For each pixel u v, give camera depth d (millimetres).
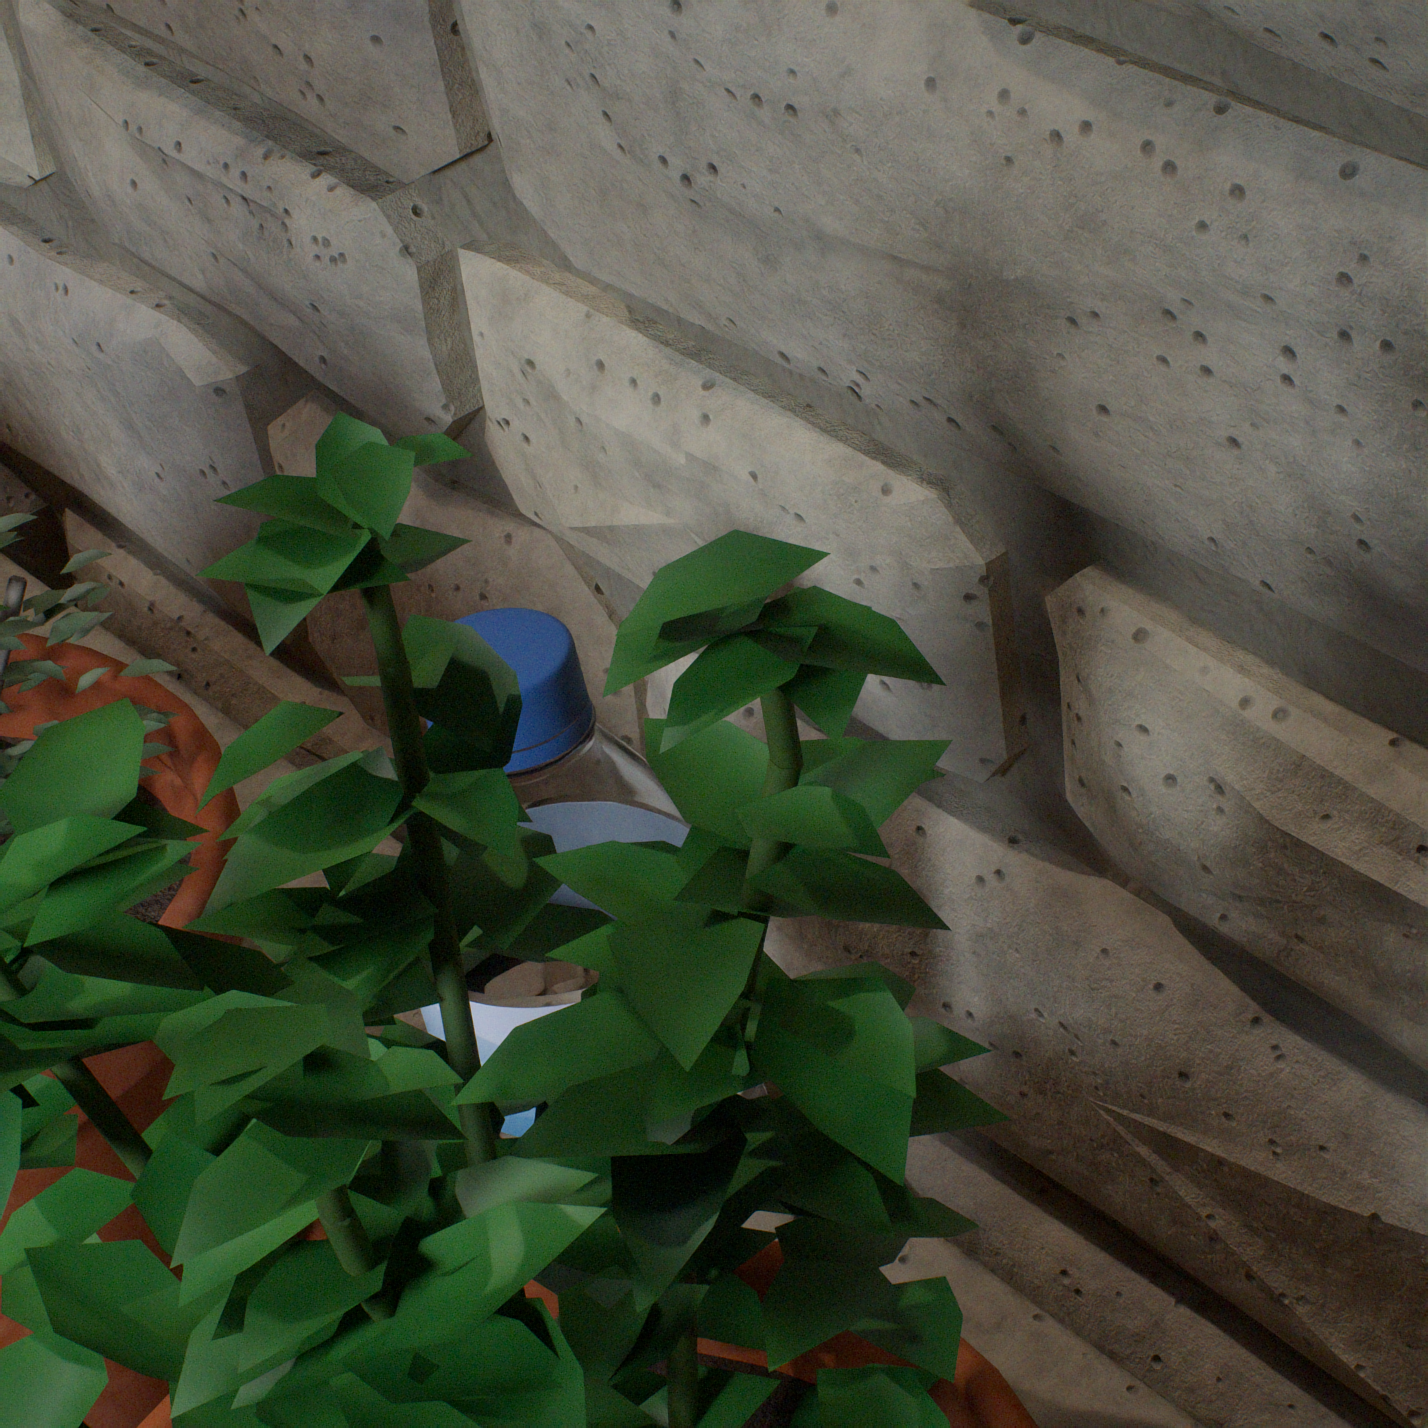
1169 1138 768
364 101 810
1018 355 673
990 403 687
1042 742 761
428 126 805
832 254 702
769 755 527
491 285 822
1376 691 666
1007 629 746
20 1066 527
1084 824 765
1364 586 636
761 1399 584
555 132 757
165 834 521
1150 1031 753
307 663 1037
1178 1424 809
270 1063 450
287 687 1036
